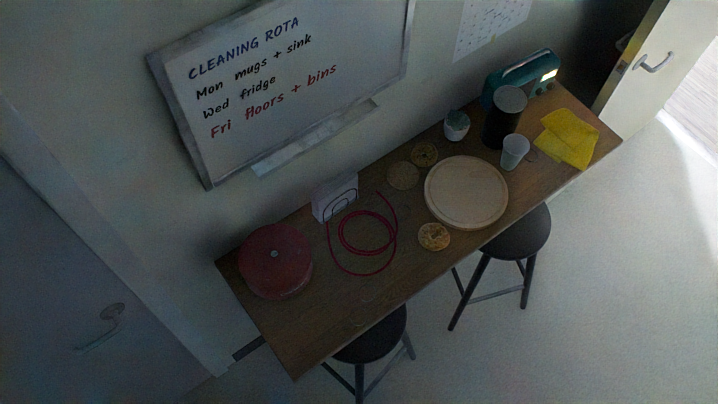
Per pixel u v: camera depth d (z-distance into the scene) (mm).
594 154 1884
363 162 1815
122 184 1189
